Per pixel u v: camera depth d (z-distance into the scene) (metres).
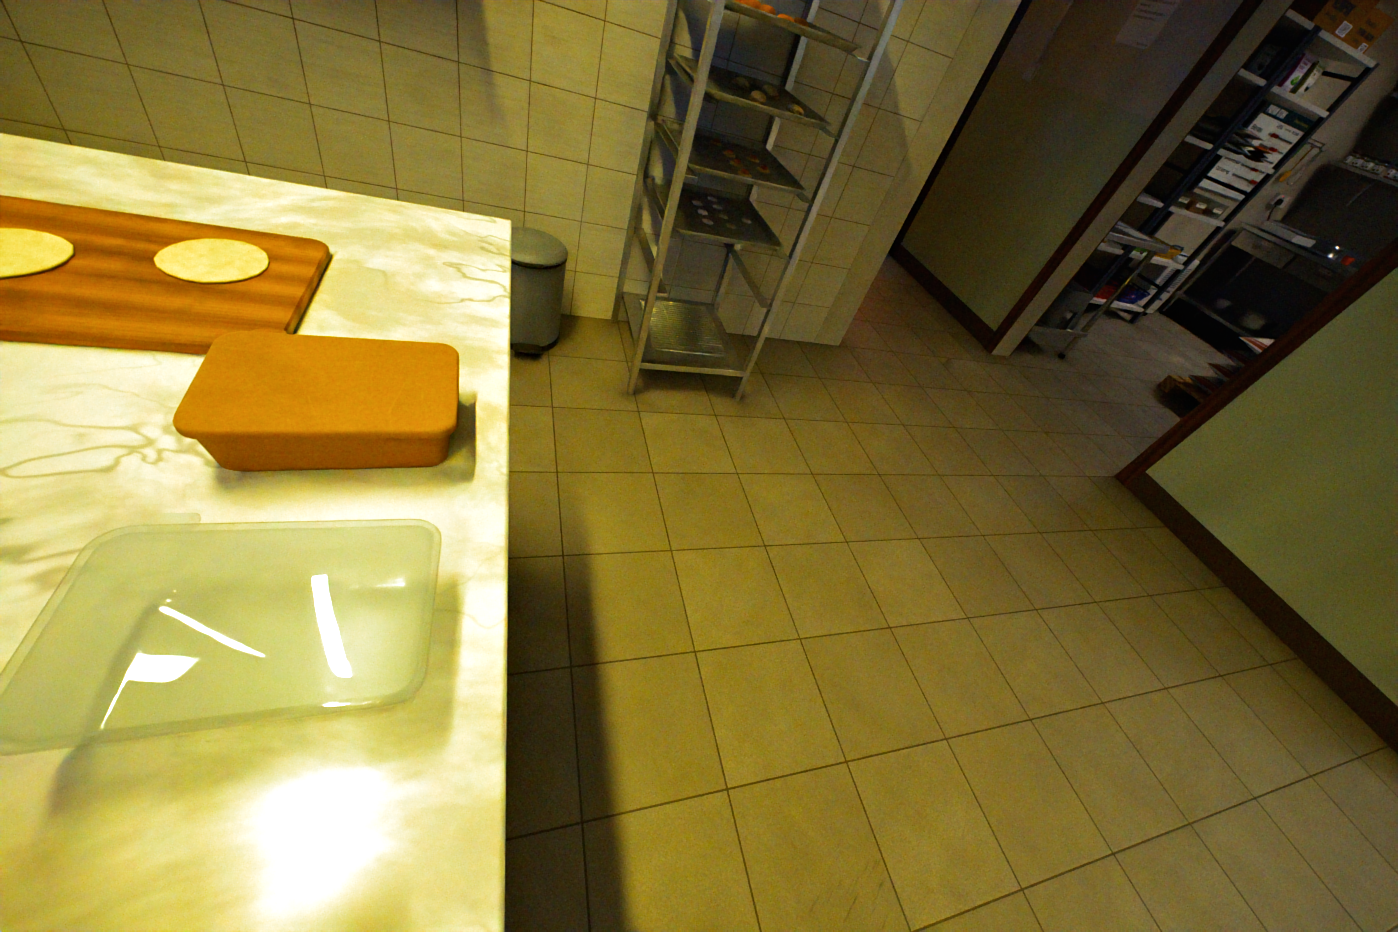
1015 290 3.033
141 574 0.330
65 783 0.257
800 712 1.260
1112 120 2.565
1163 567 2.097
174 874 0.246
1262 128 3.939
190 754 0.277
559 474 1.579
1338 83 3.833
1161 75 2.376
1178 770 1.438
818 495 1.834
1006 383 2.937
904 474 2.061
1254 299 4.873
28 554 0.321
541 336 1.929
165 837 0.253
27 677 0.281
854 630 1.472
